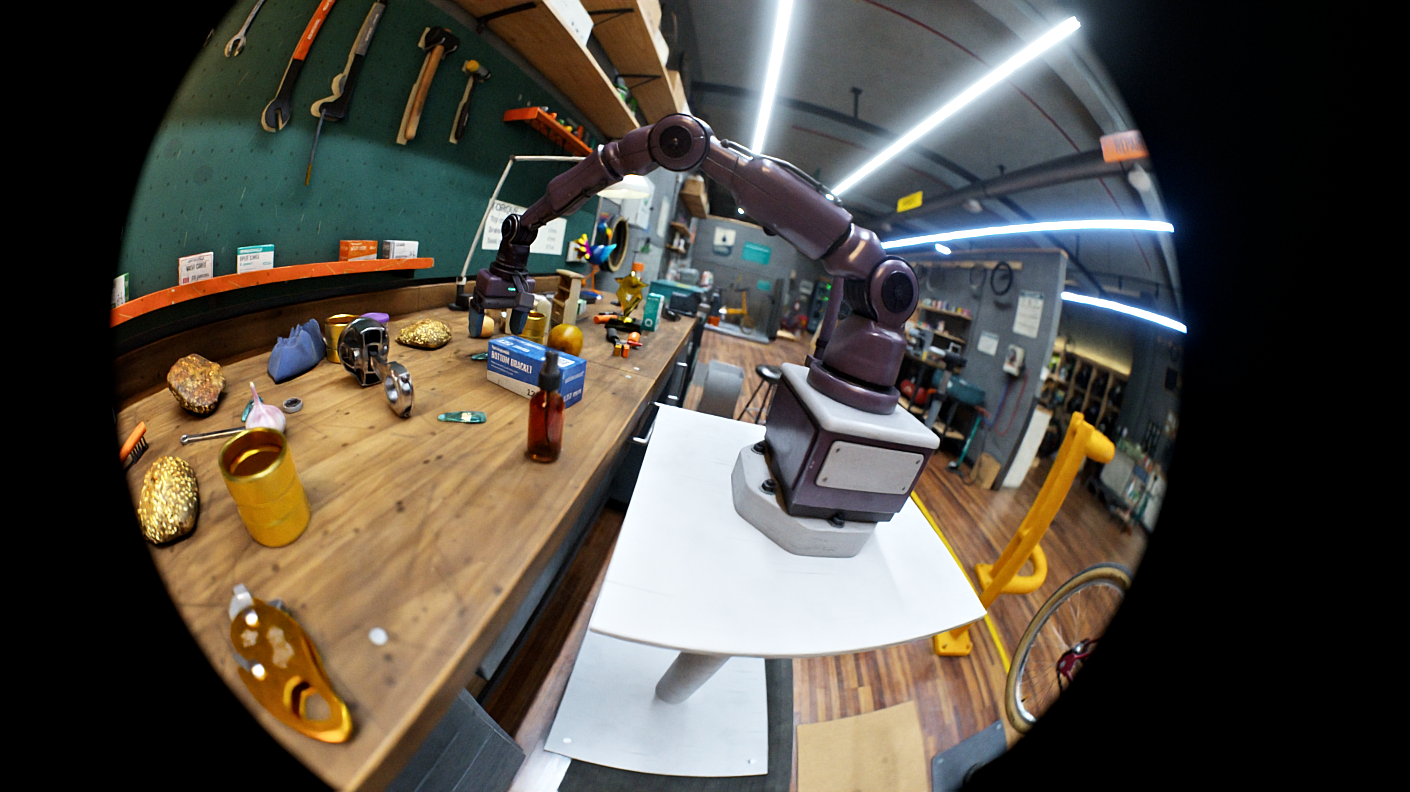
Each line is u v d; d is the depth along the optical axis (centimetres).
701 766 36.4
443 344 58.4
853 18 159.6
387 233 61.4
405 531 19.1
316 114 29.8
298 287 40.7
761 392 354.6
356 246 48.9
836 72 260.3
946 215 509.7
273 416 18.4
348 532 16.1
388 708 5.9
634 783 30.8
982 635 53.0
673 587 26.5
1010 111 131.6
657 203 320.3
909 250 917.8
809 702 55.4
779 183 31.2
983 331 246.0
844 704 50.8
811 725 45.9
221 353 23.0
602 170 38.0
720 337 621.1
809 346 753.1
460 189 80.9
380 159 51.2
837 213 30.6
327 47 22.3
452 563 18.3
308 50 18.1
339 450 23.6
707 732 48.3
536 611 71.5
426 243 75.3
